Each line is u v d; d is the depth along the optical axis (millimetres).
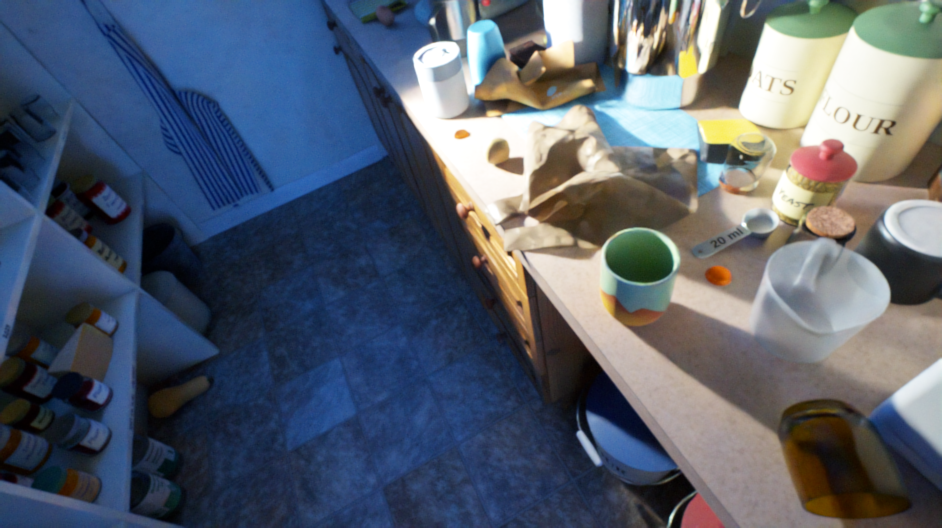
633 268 585
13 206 1167
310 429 1528
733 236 613
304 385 1639
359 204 2218
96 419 1175
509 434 1396
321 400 1589
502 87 888
